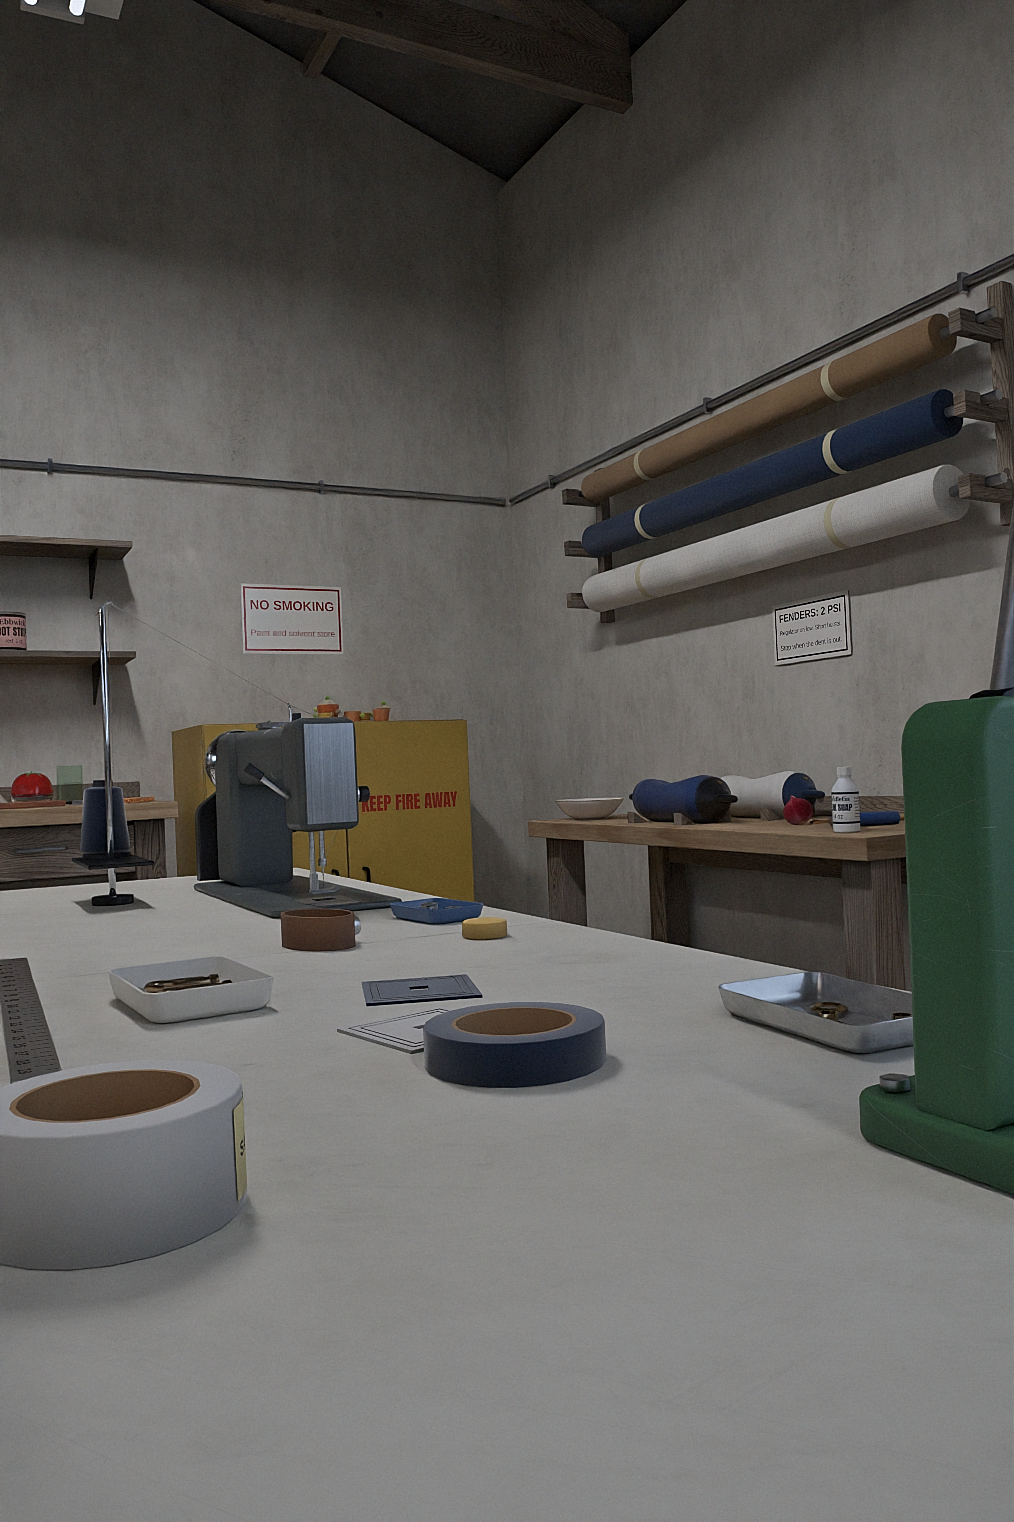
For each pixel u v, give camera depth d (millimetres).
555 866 3146
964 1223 413
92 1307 375
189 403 3725
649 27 3453
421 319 4137
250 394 3824
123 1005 889
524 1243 415
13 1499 272
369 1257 408
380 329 4058
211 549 3746
